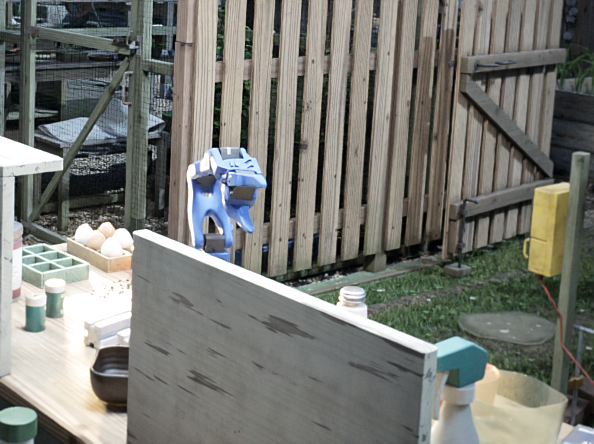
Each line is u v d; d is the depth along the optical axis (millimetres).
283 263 4497
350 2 4527
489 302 4606
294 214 5478
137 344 1274
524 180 5382
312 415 1044
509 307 4558
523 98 5258
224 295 1140
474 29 5078
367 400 985
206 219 4195
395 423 960
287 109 4385
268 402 1094
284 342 1070
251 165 1595
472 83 4839
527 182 5404
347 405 1006
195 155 4114
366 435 989
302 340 1049
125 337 1637
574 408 3125
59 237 4998
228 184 1543
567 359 3041
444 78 4989
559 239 2984
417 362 936
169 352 1224
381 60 4700
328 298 4552
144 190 4483
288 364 1067
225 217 1734
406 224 4992
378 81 4707
